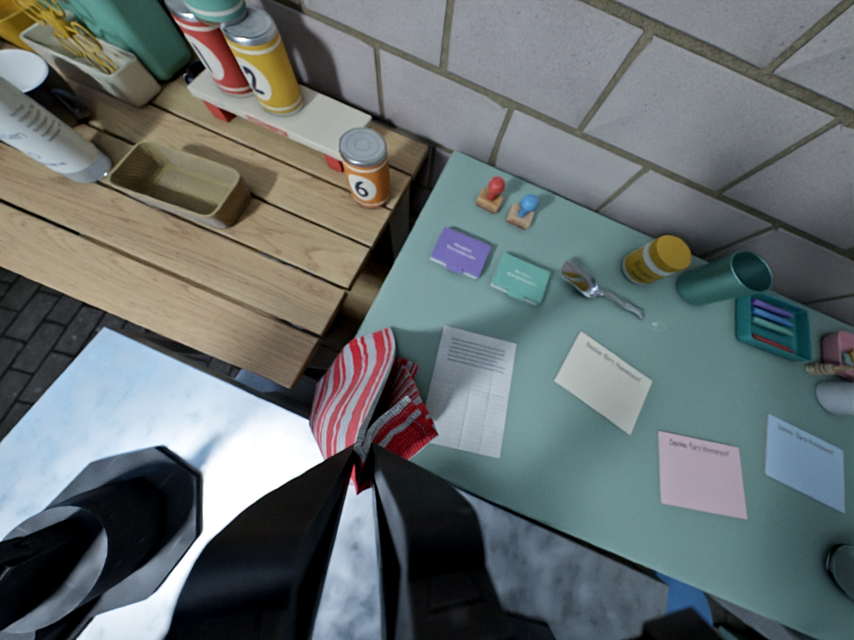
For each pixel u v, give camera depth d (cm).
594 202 48.9
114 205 39.4
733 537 36.5
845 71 25.3
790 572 36.2
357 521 39.4
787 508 38.6
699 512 36.8
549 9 29.2
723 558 35.6
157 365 41.4
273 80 37.4
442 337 38.5
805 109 28.5
